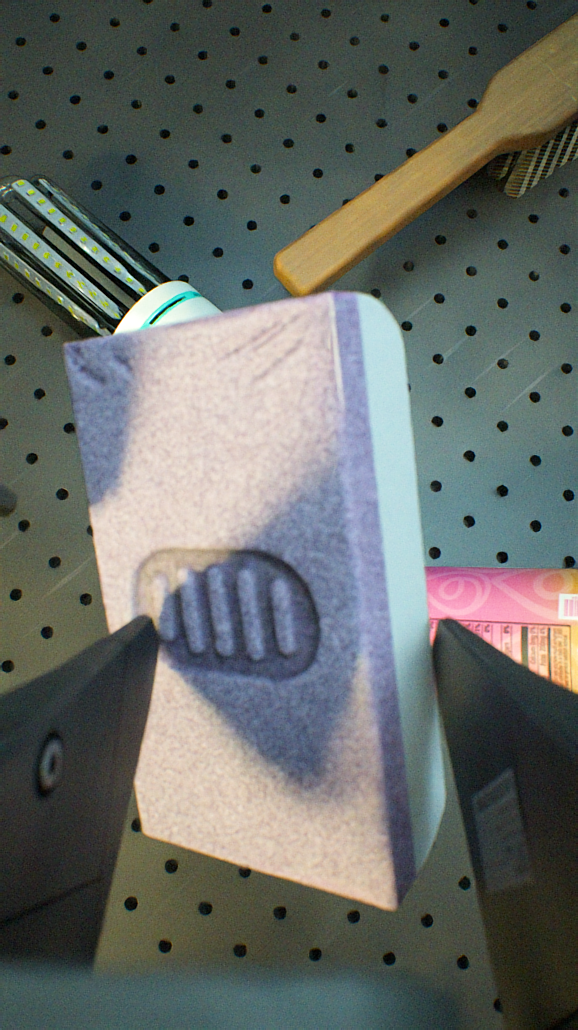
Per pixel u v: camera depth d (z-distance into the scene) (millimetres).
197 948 351
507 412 402
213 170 422
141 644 137
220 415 135
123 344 144
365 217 350
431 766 151
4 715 91
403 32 442
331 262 345
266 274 412
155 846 358
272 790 146
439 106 434
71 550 382
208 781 155
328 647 132
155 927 352
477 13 446
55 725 93
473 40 443
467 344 408
